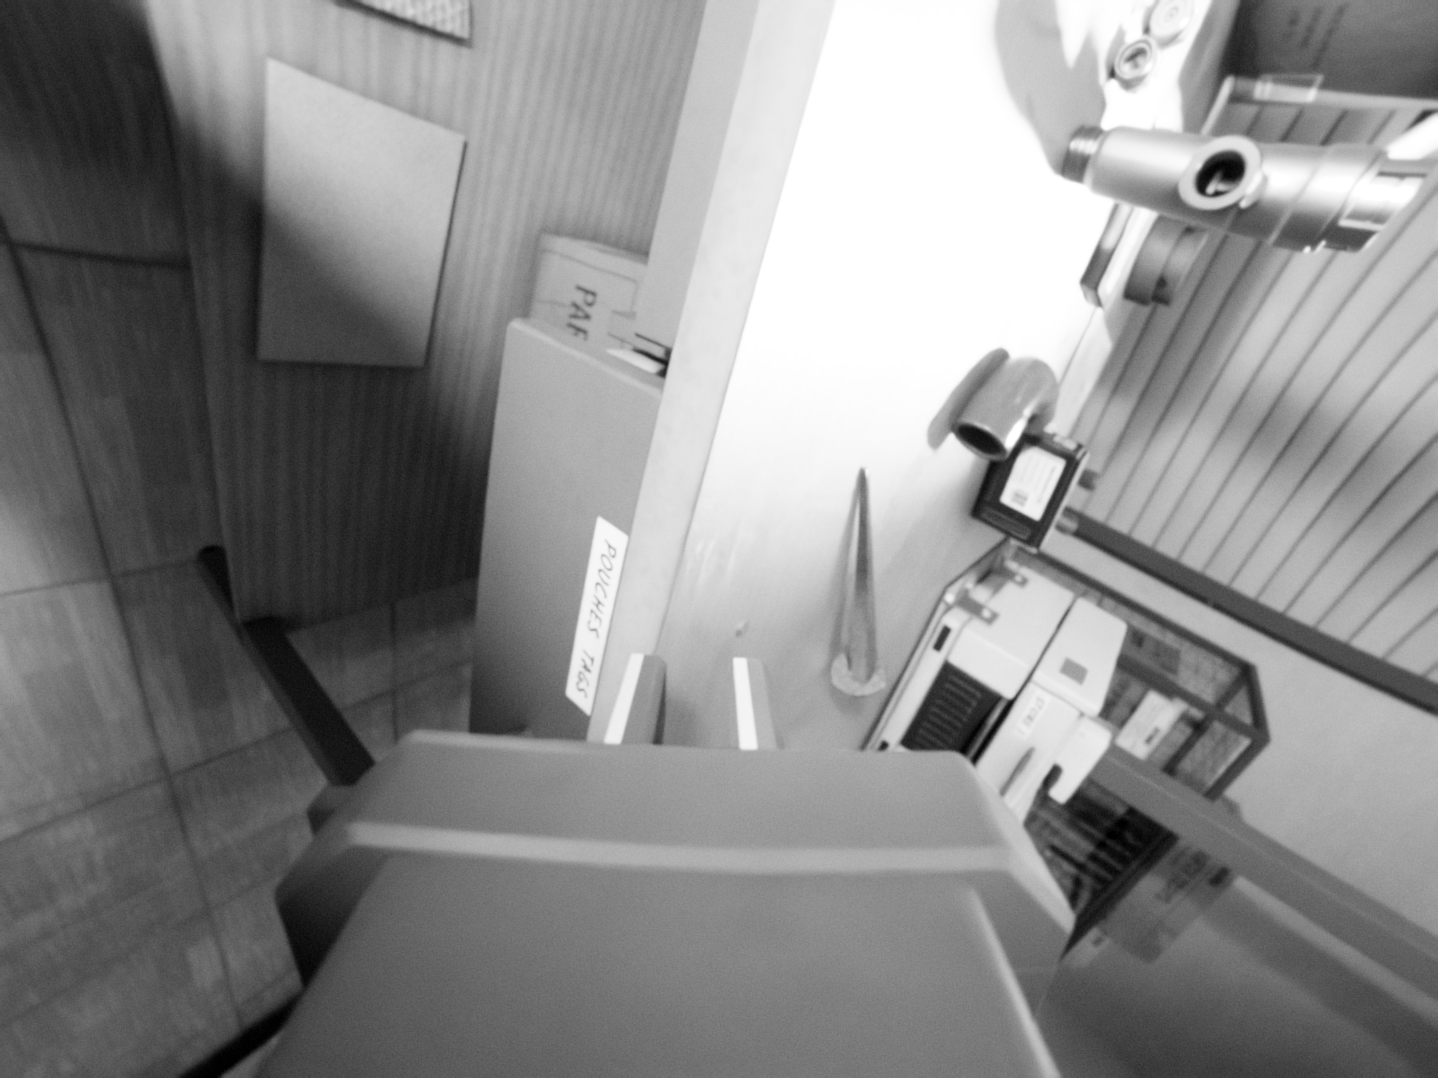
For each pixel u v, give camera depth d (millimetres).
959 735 592
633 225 903
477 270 756
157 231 641
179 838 1013
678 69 816
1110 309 569
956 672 580
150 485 748
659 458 187
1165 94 360
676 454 182
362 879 81
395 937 67
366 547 827
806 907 75
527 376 251
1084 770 825
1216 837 767
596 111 761
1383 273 1352
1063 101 242
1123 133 256
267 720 1045
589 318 761
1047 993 2357
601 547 245
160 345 690
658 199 912
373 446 766
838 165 152
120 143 594
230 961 1237
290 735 1098
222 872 1115
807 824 86
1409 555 1428
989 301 287
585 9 682
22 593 703
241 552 694
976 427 312
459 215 702
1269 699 1705
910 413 276
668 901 75
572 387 236
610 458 232
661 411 182
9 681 735
